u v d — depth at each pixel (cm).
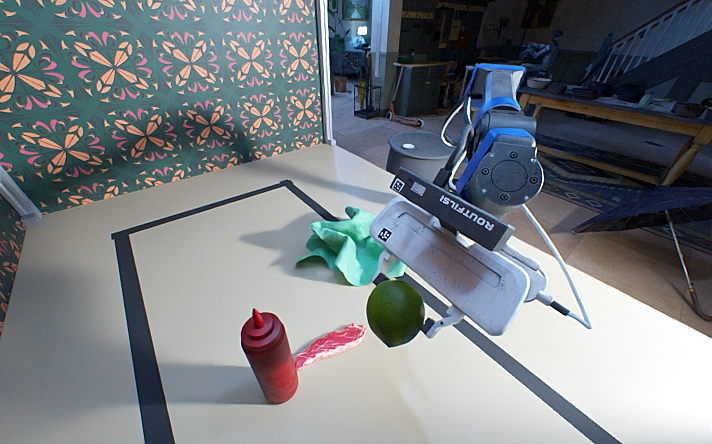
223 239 72.1
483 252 29.0
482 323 26.6
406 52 454.3
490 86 41.4
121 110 78.9
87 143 77.6
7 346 47.6
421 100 478.0
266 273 62.9
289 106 111.0
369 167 110.1
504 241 23.1
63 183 78.3
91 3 66.3
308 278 62.0
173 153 92.4
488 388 44.2
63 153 75.4
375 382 44.5
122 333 50.1
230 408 41.0
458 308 28.3
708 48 391.0
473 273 29.0
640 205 154.0
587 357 48.8
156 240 71.0
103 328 50.8
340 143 363.8
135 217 78.8
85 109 74.1
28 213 75.0
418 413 41.1
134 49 74.7
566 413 41.6
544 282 26.6
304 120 118.4
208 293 57.9
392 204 36.1
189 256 66.6
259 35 92.3
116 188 86.9
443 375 45.6
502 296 26.7
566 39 581.0
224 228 75.8
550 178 294.7
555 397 43.4
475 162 28.5
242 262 65.5
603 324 54.3
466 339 51.0
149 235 72.6
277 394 39.3
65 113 72.1
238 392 42.7
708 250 204.2
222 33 85.6
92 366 45.3
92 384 43.1
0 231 62.5
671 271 186.0
